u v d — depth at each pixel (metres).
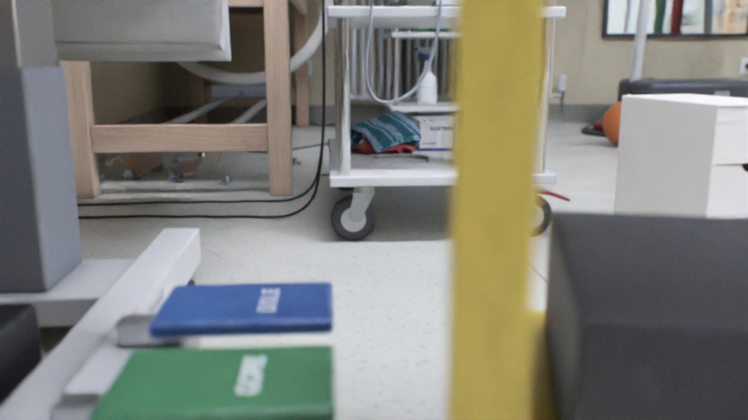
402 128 1.715
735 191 1.214
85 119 1.845
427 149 1.745
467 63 0.274
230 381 0.506
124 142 1.878
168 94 3.713
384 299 1.118
